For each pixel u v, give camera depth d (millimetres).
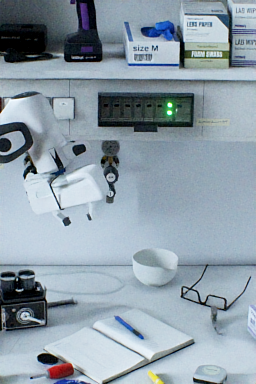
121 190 2860
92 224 2892
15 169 2823
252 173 2861
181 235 2917
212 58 2555
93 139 2616
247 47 2575
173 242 2923
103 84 2565
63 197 2352
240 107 2603
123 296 2760
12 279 2528
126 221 2893
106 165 2762
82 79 2559
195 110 2600
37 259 2922
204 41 2539
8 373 2374
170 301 2738
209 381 2320
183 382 2356
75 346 2479
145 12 2782
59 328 2585
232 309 2702
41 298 2560
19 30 2665
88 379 2359
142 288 2808
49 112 2291
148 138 2622
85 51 2583
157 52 2533
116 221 2892
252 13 2545
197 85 2577
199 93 2585
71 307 2693
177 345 2490
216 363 2440
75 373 2383
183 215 2895
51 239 2902
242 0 2581
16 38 2667
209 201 2884
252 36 2566
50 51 2700
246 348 2510
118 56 2662
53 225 2887
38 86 2558
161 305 2716
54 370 2344
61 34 2792
